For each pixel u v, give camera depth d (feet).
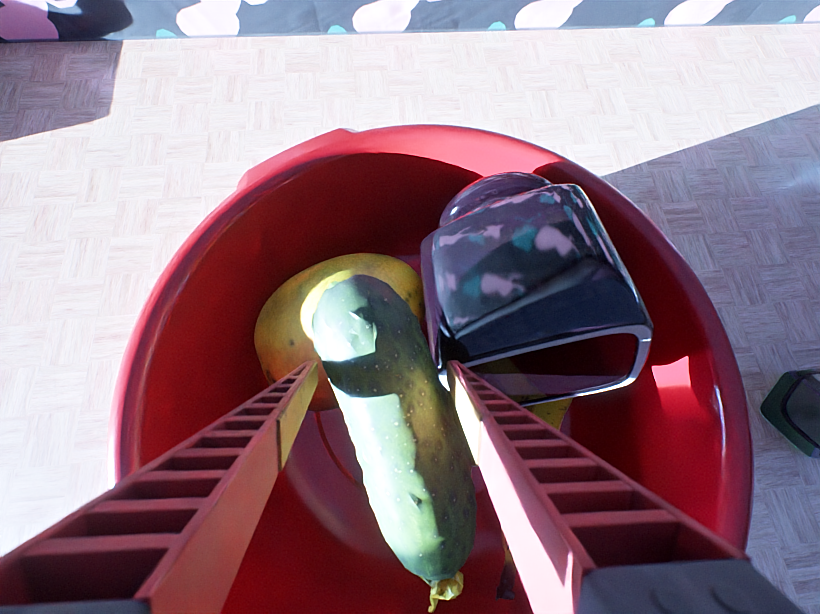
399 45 1.546
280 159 0.805
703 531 0.197
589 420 1.046
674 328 0.792
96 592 0.180
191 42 1.496
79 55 1.447
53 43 1.460
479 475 1.028
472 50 1.558
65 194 1.254
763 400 1.137
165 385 0.698
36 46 1.451
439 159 0.901
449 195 1.019
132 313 1.136
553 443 0.292
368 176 0.915
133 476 0.233
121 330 1.119
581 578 0.172
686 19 1.633
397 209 1.064
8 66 1.413
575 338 0.523
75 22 1.401
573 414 1.085
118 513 0.203
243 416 0.326
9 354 1.081
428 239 0.749
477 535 0.985
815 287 1.279
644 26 1.646
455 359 0.580
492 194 0.775
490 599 0.823
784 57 1.636
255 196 0.777
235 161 1.328
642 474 0.816
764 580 0.169
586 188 0.828
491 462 0.317
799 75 1.604
